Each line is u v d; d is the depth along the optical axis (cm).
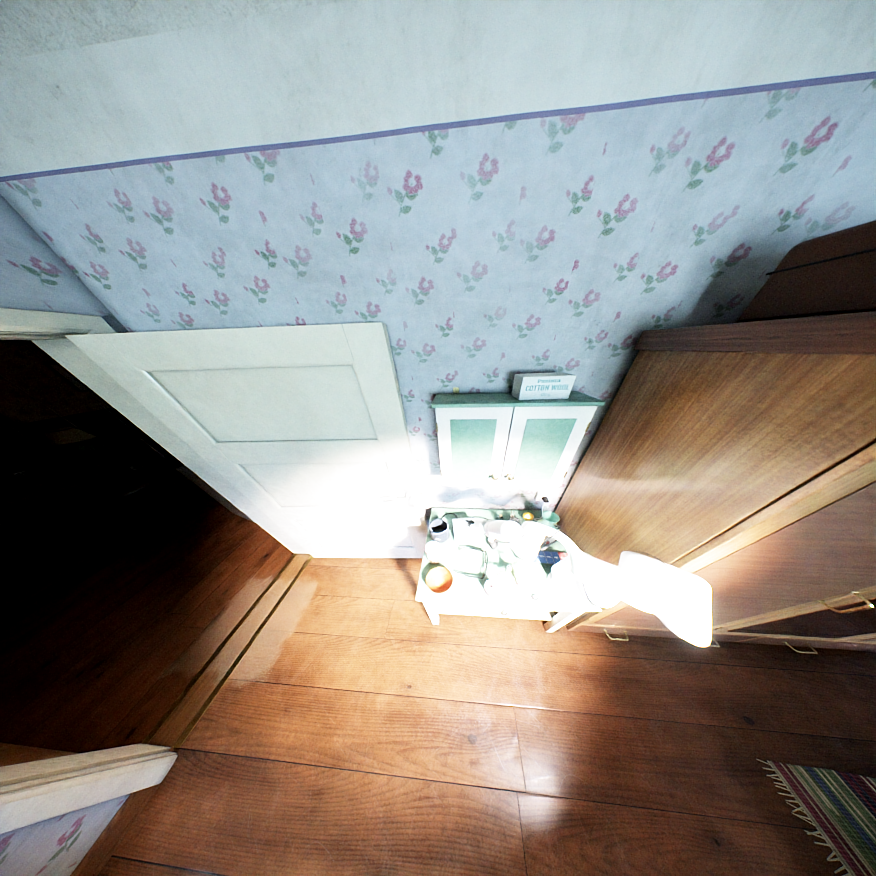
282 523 134.0
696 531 51.5
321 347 63.7
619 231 52.4
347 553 162.3
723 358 46.1
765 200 47.9
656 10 35.5
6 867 55.3
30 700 103.5
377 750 87.4
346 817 75.1
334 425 84.6
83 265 63.6
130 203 54.4
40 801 58.9
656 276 57.4
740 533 43.5
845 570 50.3
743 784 78.2
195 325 72.9
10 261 55.9
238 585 151.6
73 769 67.2
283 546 180.8
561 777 80.7
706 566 53.7
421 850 69.8
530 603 83.3
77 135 47.7
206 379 72.8
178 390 75.8
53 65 42.2
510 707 96.6
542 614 114.9
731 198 48.0
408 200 51.1
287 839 72.0
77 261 63.1
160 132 46.8
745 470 42.6
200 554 176.3
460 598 85.8
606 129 43.2
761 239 51.8
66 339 67.0
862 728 88.4
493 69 39.7
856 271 36.6
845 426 31.5
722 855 67.6
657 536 61.7
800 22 35.4
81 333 66.0
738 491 43.7
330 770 83.6
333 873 67.1
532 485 94.0
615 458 78.5
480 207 51.2
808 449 34.8
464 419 73.3
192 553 177.4
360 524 135.9
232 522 208.6
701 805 75.0
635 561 48.6
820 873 64.9
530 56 38.7
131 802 75.3
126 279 65.3
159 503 239.4
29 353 190.4
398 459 94.3
